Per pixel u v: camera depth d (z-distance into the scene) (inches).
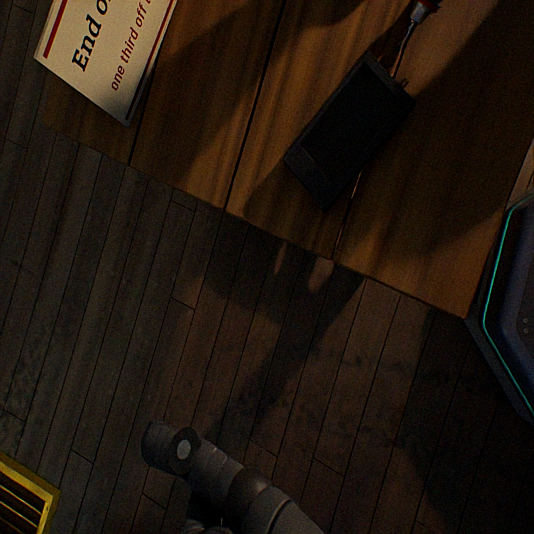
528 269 35.33
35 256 57.72
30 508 56.84
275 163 21.65
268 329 49.87
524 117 19.16
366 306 47.29
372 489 46.95
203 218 52.06
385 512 46.64
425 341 45.89
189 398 52.12
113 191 55.12
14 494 57.49
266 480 7.10
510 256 36.39
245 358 50.49
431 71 20.03
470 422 44.88
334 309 48.10
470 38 19.70
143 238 53.99
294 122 21.46
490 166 19.40
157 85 23.31
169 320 52.93
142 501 53.37
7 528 57.56
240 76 22.18
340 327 47.92
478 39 19.63
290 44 21.58
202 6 22.75
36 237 57.73
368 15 20.72
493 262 39.05
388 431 46.63
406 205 20.14
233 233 51.10
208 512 7.52
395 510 46.41
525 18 19.25
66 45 19.31
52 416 56.64
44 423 56.90
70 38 19.33
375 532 46.86
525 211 35.91
